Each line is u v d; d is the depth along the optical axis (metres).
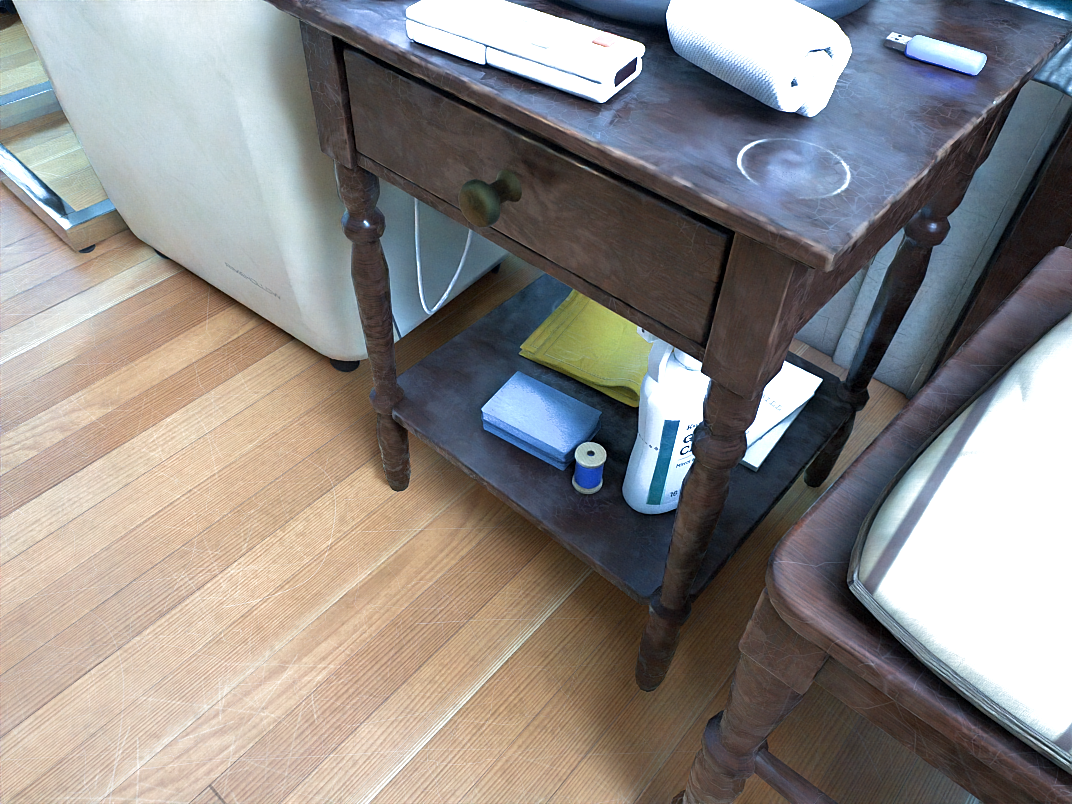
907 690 0.356
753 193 0.406
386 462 0.913
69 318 1.129
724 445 0.534
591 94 0.453
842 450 1.021
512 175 0.521
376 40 0.506
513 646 0.832
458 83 0.478
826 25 0.413
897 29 0.540
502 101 0.463
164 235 1.068
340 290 0.918
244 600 0.855
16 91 1.429
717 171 0.418
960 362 0.491
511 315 0.940
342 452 0.990
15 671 0.796
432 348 1.115
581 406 0.812
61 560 0.878
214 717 0.773
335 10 0.529
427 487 0.960
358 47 0.534
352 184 0.654
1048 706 0.317
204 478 0.957
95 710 0.774
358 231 0.685
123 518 0.916
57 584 0.859
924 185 0.590
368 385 1.065
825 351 1.134
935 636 0.340
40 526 0.906
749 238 0.412
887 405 1.075
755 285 0.436
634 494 0.750
